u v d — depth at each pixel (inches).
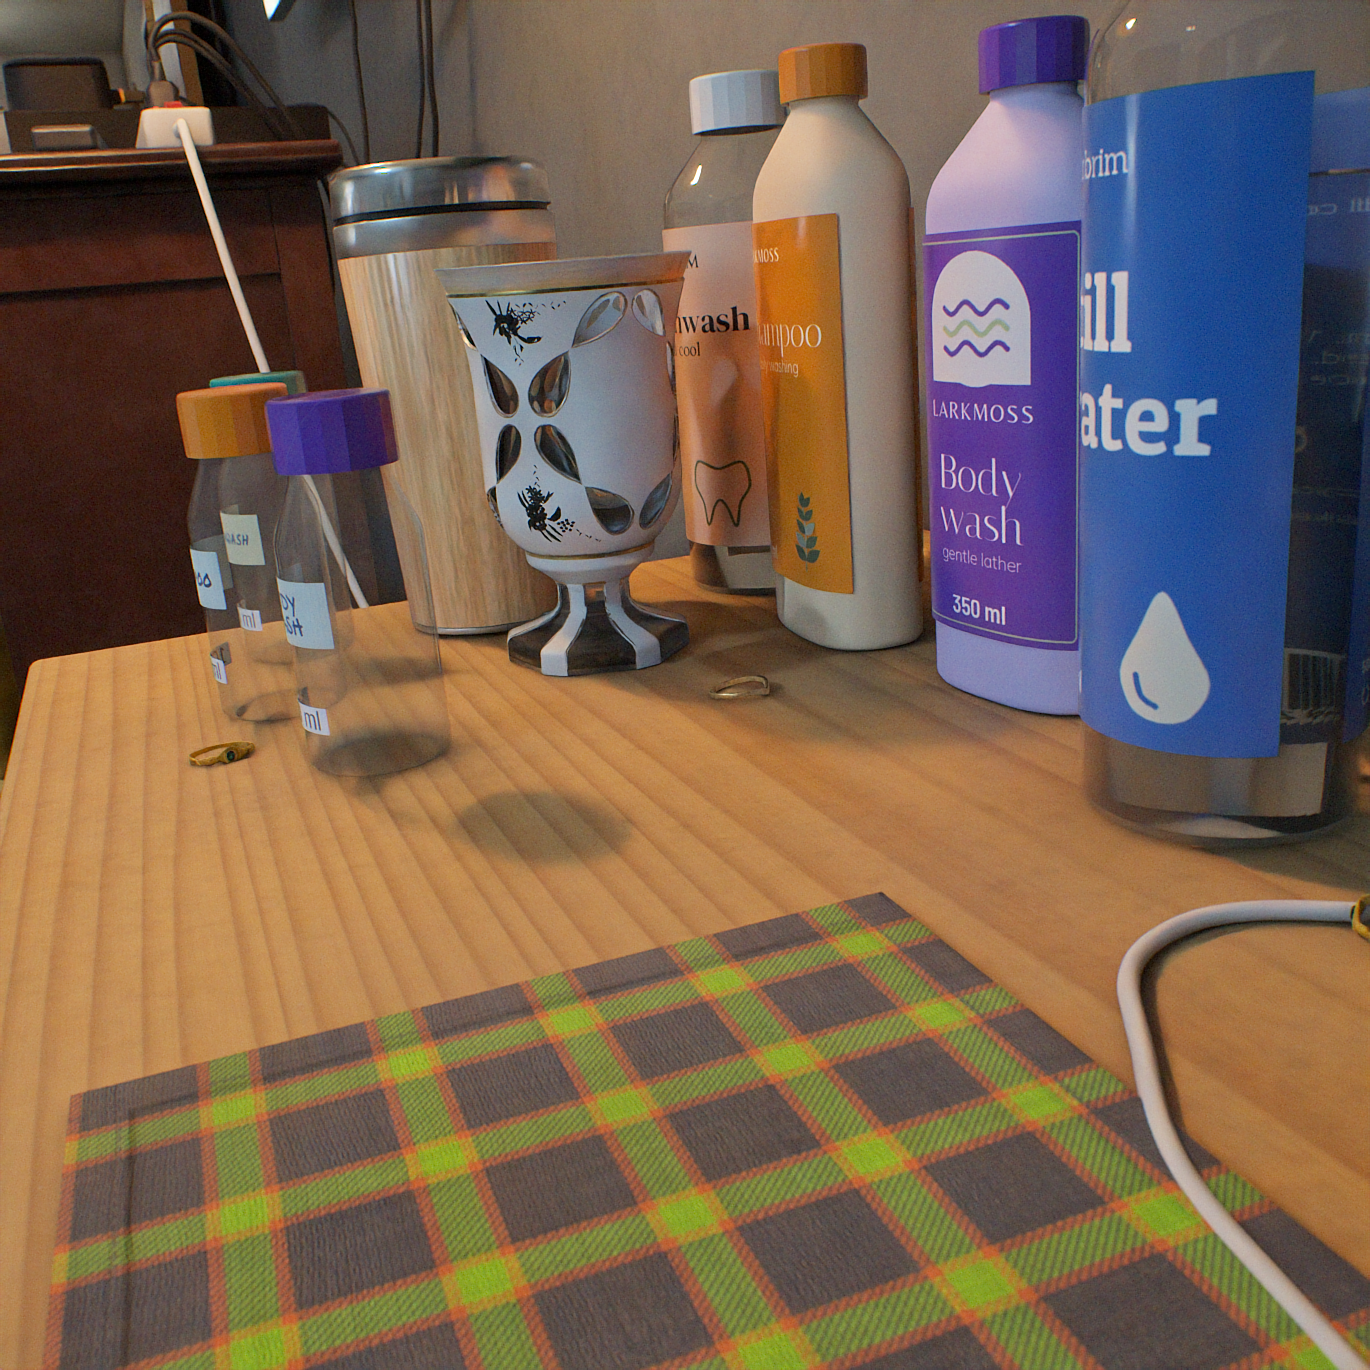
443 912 12.09
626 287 17.24
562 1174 8.25
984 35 14.56
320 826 14.29
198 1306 7.40
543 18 44.47
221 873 13.31
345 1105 9.13
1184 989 9.91
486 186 19.43
